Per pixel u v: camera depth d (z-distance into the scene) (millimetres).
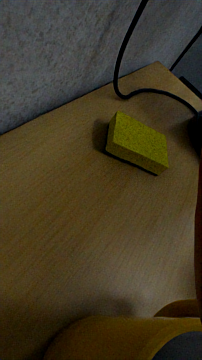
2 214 152
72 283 150
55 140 211
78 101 261
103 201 200
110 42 256
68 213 177
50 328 130
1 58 143
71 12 164
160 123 330
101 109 275
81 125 240
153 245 202
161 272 190
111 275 167
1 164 171
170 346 108
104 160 229
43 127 212
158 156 241
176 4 344
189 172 298
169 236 217
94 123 253
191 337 89
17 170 175
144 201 226
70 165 204
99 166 221
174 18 394
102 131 253
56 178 189
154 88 389
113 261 174
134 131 243
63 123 228
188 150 329
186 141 341
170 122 349
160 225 219
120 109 296
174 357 108
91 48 230
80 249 166
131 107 314
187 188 276
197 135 336
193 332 82
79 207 185
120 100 309
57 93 245
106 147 229
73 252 162
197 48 765
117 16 223
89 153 224
